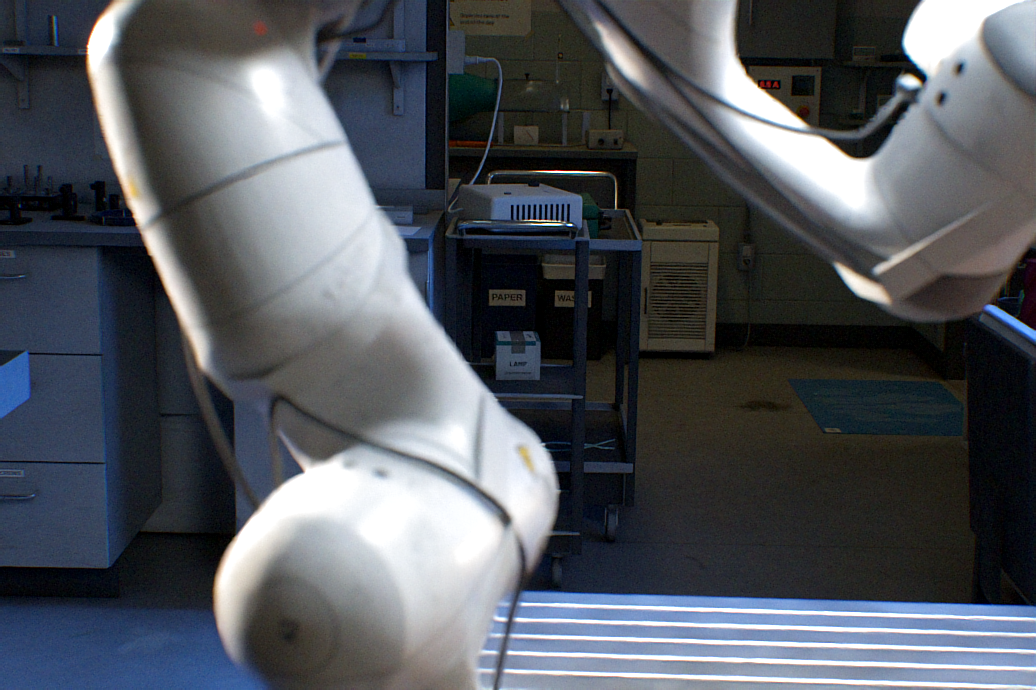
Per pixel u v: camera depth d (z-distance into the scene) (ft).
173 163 2.534
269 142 2.539
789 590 13.497
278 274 2.527
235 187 2.522
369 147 13.953
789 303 23.760
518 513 2.723
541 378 13.614
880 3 22.940
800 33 22.636
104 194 13.393
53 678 11.459
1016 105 2.739
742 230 23.544
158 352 14.200
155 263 14.053
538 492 2.824
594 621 5.481
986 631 5.442
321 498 2.402
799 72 22.753
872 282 2.913
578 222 12.938
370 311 2.581
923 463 17.530
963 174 2.827
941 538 14.947
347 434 2.552
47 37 13.826
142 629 12.405
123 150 2.594
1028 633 5.430
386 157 13.966
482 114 23.325
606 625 5.441
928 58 3.110
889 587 13.609
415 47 13.788
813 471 17.142
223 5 2.576
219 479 14.528
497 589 2.613
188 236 2.550
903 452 17.973
